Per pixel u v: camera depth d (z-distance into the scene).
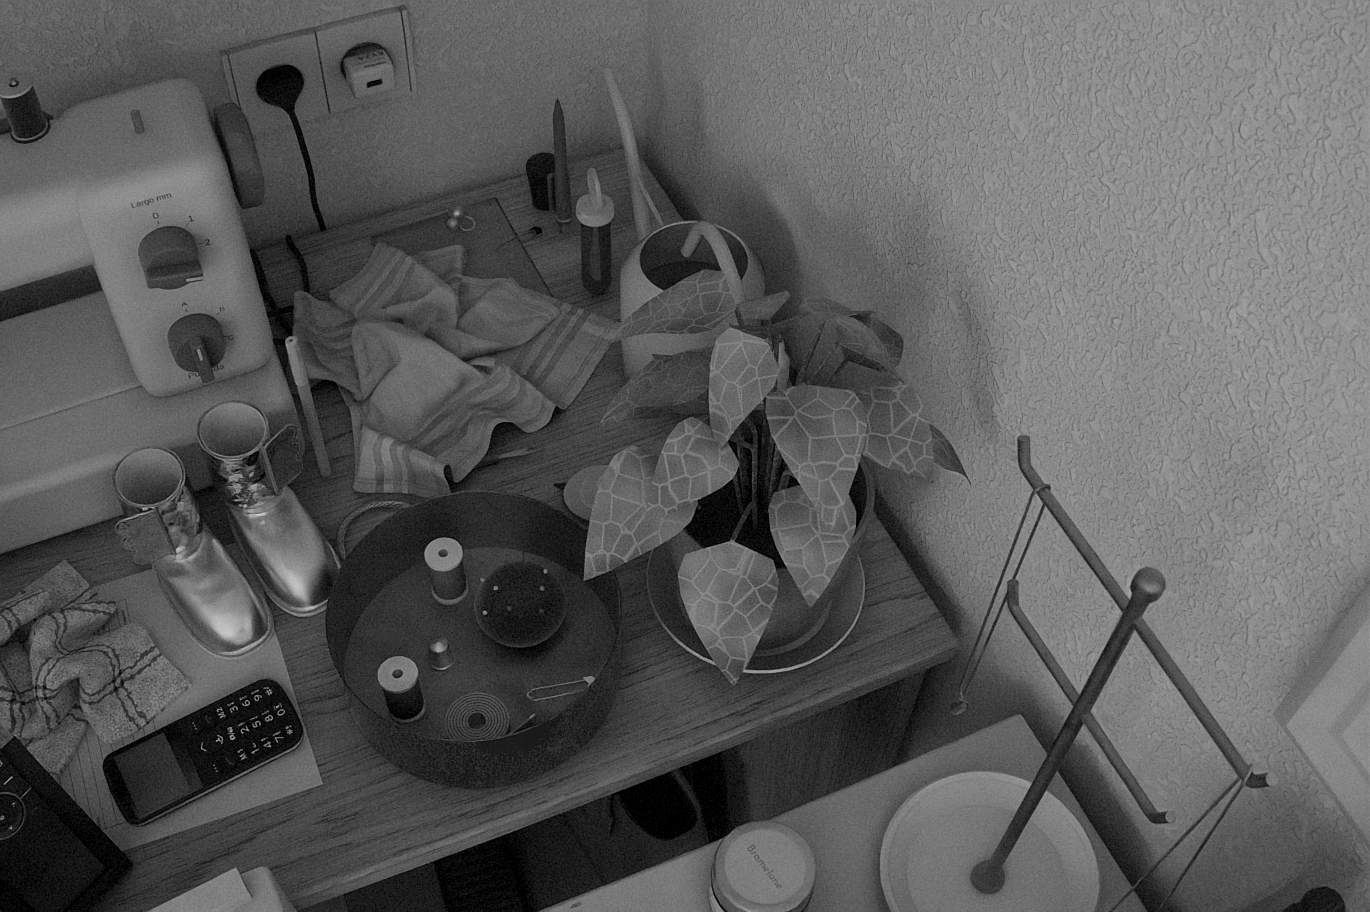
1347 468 0.590
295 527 0.972
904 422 0.801
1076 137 0.703
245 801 0.881
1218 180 0.612
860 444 0.752
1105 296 0.723
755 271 1.038
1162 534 0.740
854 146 0.935
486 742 0.841
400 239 1.206
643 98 1.285
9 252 0.848
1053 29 0.690
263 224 1.209
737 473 0.926
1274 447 0.633
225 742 0.893
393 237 1.207
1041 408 0.818
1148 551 0.758
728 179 1.163
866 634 0.974
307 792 0.888
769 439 0.856
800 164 1.024
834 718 1.181
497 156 1.265
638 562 1.007
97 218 0.851
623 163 1.278
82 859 0.806
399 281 1.148
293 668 0.944
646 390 0.818
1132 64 0.642
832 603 0.983
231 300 0.945
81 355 1.017
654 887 0.835
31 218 0.842
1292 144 0.561
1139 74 0.640
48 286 1.155
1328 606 0.628
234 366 0.991
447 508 0.964
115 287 0.897
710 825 1.665
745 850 0.801
